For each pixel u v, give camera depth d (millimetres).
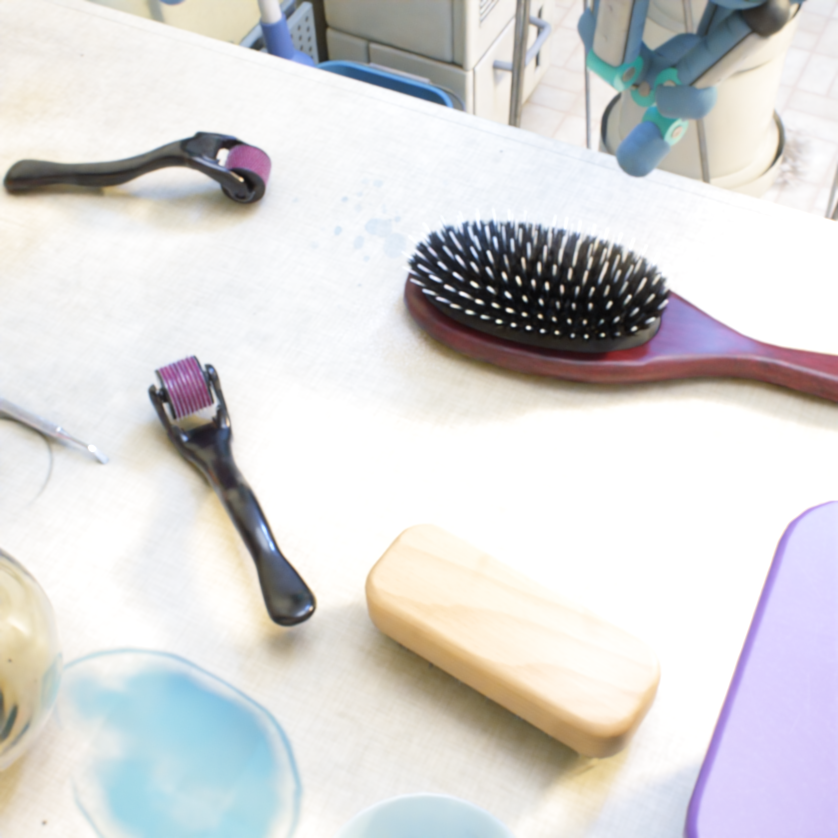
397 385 551
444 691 464
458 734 454
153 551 505
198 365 523
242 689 468
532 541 501
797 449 522
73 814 442
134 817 440
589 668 428
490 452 527
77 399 553
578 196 616
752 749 315
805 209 1906
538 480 518
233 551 504
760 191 1207
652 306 533
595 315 541
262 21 1481
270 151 645
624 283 536
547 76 2117
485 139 644
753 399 538
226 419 532
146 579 498
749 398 539
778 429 528
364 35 1805
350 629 481
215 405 548
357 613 485
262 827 436
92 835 437
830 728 317
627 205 611
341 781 445
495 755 449
